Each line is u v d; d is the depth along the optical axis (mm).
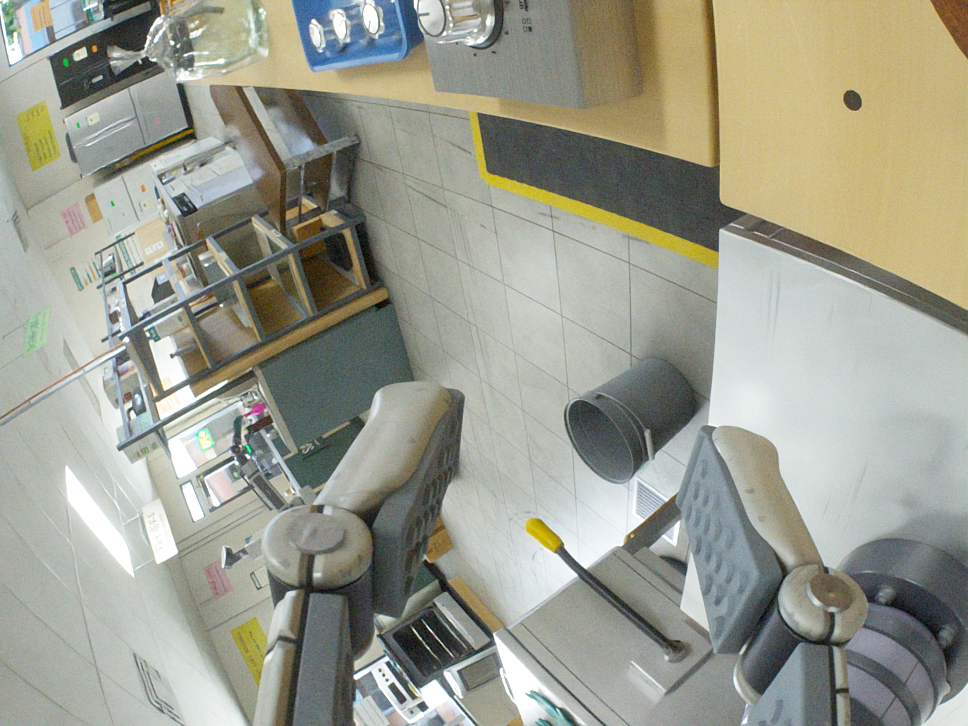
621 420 1607
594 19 282
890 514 412
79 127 6036
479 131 1987
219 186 3850
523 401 2705
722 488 77
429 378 3609
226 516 7814
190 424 9648
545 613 1189
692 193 1376
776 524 67
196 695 4274
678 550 2181
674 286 1592
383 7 452
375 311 3468
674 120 316
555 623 1166
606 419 1889
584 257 1866
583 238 1824
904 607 372
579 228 1817
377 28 468
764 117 226
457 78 382
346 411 3643
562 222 1872
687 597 764
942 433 341
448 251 2622
